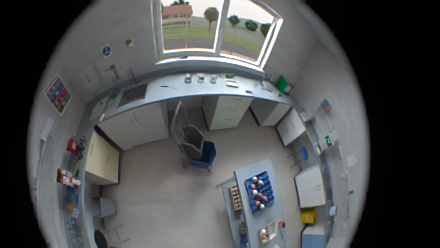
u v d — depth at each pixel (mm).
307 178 1256
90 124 809
